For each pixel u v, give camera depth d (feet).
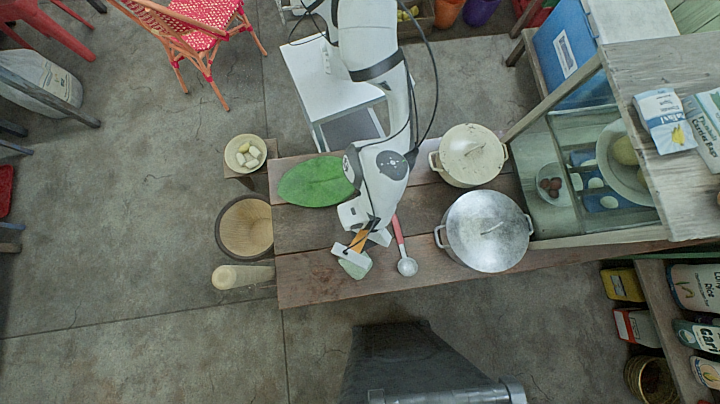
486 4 6.376
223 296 5.621
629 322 5.338
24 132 6.204
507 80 6.799
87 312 5.511
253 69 6.739
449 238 2.680
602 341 5.569
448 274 3.100
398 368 3.320
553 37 5.374
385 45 1.602
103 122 6.377
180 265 5.734
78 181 6.072
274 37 6.941
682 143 1.753
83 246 5.780
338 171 3.277
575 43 4.916
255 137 5.042
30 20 5.616
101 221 5.897
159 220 5.923
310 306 5.611
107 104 6.474
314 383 5.317
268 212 5.053
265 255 4.320
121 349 5.378
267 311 5.572
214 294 5.626
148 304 5.563
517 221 2.690
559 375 5.423
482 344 5.517
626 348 5.549
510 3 7.292
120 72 6.657
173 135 6.340
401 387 2.847
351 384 3.027
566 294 5.750
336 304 5.628
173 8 5.356
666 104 1.747
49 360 5.316
